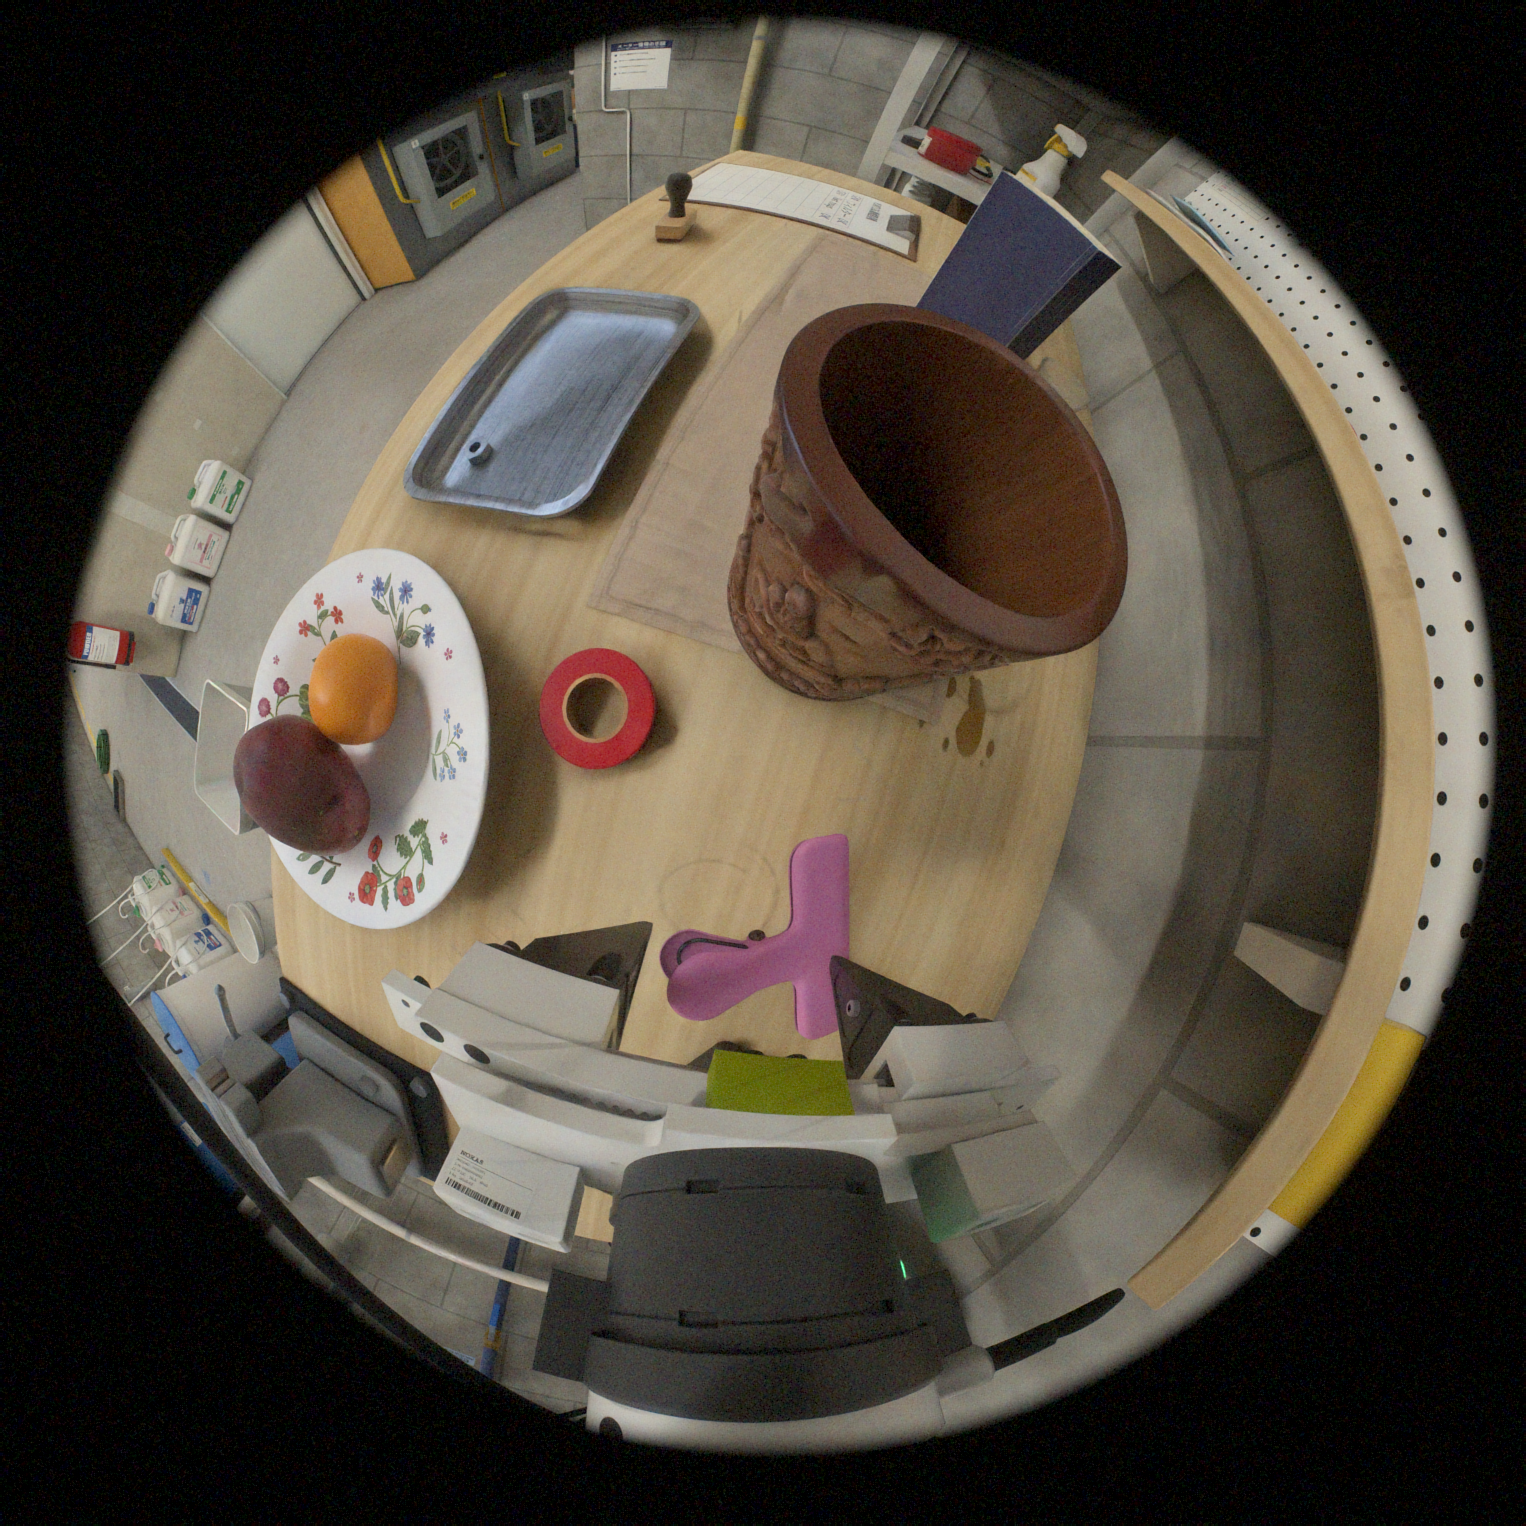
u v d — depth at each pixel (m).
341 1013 0.156
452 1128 0.170
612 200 0.575
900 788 0.239
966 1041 0.092
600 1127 0.051
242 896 0.646
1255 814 0.126
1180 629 0.199
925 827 0.243
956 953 0.250
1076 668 0.272
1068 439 0.097
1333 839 0.074
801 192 0.228
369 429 0.780
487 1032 0.059
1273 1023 0.070
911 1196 0.065
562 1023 0.072
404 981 0.066
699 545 0.215
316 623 0.136
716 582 0.217
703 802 0.217
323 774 0.119
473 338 0.175
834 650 0.144
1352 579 0.065
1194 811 0.168
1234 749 0.148
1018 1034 0.231
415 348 0.787
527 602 0.197
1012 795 0.257
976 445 0.130
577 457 0.198
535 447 0.192
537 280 0.182
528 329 0.175
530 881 0.197
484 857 0.192
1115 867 0.215
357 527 0.167
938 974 0.247
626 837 0.209
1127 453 0.250
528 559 0.197
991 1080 0.081
